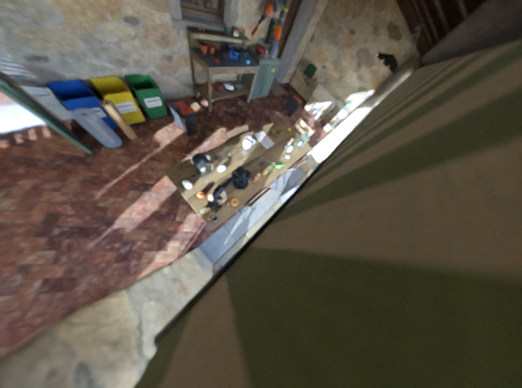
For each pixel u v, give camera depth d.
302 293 0.082
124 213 1.554
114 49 1.453
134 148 1.861
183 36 1.797
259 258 0.200
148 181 1.787
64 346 0.147
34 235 1.188
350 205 0.126
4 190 1.199
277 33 2.427
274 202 2.511
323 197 0.203
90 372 0.150
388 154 0.155
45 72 1.235
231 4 1.853
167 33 1.659
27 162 1.340
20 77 1.151
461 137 0.087
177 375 0.100
